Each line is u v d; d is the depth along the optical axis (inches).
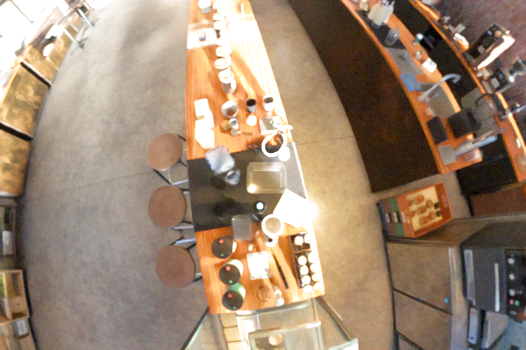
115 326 55.48
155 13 110.24
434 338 33.61
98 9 125.66
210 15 53.68
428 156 40.73
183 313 59.47
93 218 68.71
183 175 74.41
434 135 37.41
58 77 96.63
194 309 60.13
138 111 83.35
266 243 33.66
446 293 33.40
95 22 116.33
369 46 52.75
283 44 95.08
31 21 65.71
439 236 44.08
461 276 30.44
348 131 79.91
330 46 78.27
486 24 70.11
